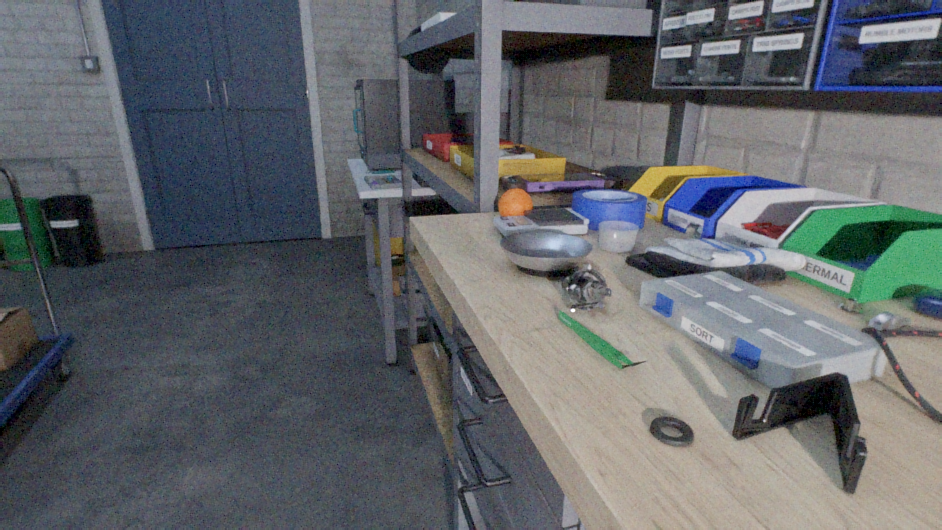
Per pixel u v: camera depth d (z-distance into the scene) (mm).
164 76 3298
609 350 427
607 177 1134
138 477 1523
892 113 659
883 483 290
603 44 1286
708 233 739
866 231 646
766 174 857
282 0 3339
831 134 740
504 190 1067
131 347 2271
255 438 1696
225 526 1358
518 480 629
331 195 3826
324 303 2750
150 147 3399
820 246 632
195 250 3599
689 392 375
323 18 3431
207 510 1408
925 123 624
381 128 2213
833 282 558
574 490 314
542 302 530
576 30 869
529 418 380
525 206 828
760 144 864
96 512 1398
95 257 3312
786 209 748
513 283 580
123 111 3280
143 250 3586
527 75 1794
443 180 1209
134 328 2447
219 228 3682
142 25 3179
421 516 1396
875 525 262
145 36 3201
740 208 723
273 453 1628
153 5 3162
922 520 266
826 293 561
